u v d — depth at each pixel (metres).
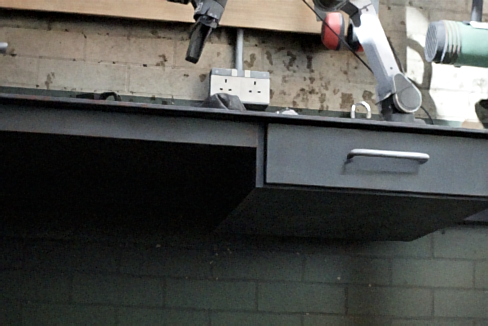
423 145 1.922
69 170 2.349
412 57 2.711
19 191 2.386
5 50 1.724
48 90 2.517
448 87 2.711
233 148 1.886
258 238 2.531
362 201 1.972
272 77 2.628
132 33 2.587
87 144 2.098
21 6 2.481
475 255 2.623
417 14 2.741
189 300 2.467
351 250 2.566
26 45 2.531
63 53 2.544
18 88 2.504
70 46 2.551
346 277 2.549
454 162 1.926
